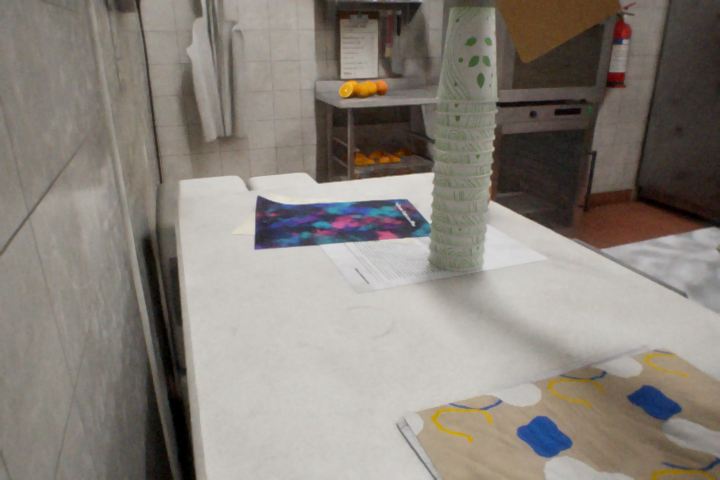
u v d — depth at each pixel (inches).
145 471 28.73
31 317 12.90
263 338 21.81
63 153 19.18
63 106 20.24
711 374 19.16
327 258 29.64
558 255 29.82
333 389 18.63
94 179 25.50
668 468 14.79
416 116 119.01
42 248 14.75
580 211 113.49
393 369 19.73
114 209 31.47
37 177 15.20
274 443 16.14
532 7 22.24
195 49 93.39
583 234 126.49
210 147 105.82
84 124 24.62
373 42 107.81
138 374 31.94
